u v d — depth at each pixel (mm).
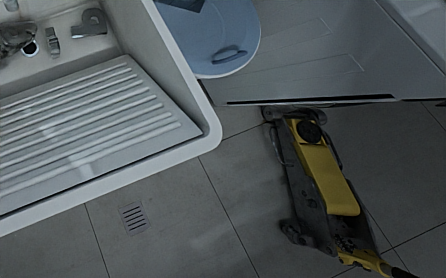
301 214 1053
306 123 1130
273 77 872
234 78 1052
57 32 779
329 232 945
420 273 1011
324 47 690
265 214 1096
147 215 1108
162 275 1034
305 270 1025
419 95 544
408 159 1153
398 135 1189
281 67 831
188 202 1121
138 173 431
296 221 1084
